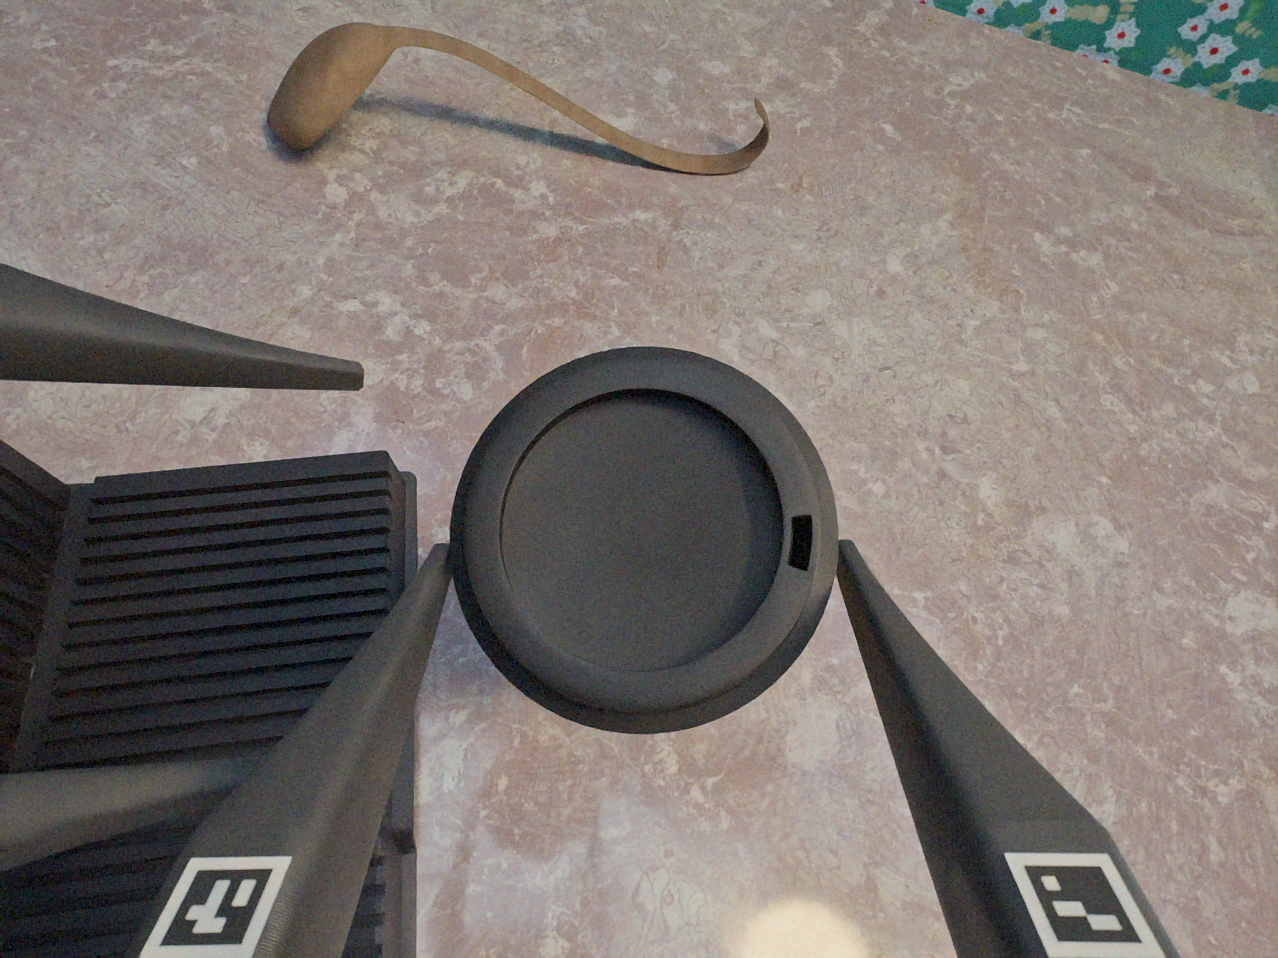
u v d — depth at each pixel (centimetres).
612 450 17.6
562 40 61.4
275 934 9.8
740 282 52.9
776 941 35.5
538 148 55.8
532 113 57.3
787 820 37.8
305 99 47.4
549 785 37.0
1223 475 51.2
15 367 17.3
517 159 55.1
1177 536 48.5
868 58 65.9
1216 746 42.7
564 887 35.2
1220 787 41.7
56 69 52.7
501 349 47.7
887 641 14.4
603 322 49.7
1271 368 56.1
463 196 52.8
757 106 52.9
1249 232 62.5
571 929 34.6
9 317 16.4
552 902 34.9
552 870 35.5
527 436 17.1
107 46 54.2
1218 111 69.2
